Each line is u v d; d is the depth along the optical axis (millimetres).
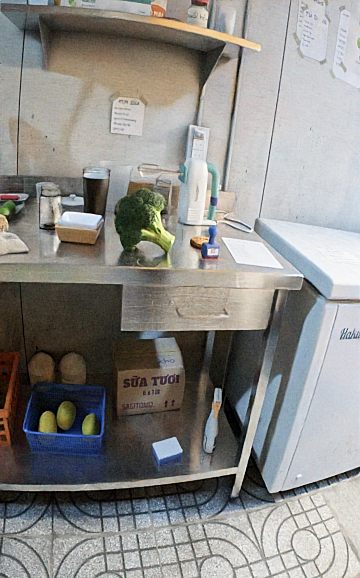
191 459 1252
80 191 1265
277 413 1286
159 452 1212
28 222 964
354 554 1160
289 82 1379
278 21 1261
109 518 1177
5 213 963
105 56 1140
